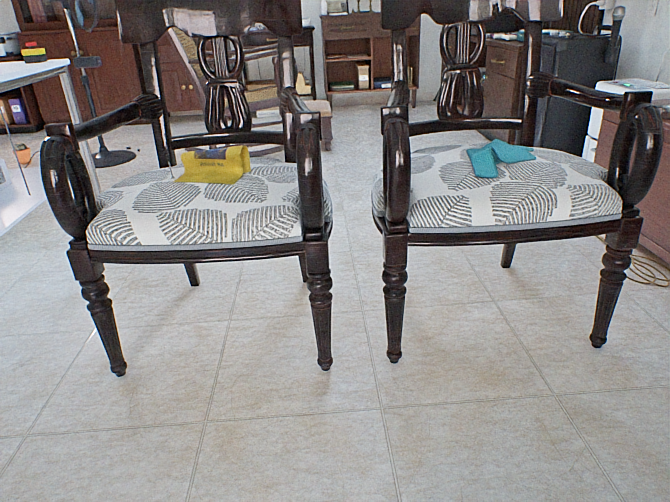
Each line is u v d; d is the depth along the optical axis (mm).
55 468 1079
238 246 1122
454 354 1359
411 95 4730
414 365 1326
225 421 1179
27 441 1153
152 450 1111
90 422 1197
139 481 1039
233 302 1655
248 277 1804
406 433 1119
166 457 1092
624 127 1138
